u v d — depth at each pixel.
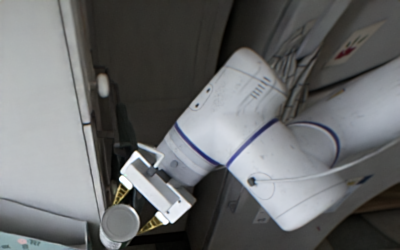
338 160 0.382
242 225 1.325
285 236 1.426
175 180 0.454
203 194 1.458
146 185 0.408
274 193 0.364
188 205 0.476
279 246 1.506
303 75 0.708
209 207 1.384
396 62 0.364
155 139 1.254
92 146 0.505
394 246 1.741
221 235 1.385
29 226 0.670
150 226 0.551
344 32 0.707
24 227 0.672
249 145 0.361
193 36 0.898
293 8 0.667
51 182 0.569
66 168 0.541
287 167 0.344
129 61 0.961
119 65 0.972
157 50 0.930
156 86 1.046
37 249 0.605
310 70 0.700
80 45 0.370
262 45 0.747
